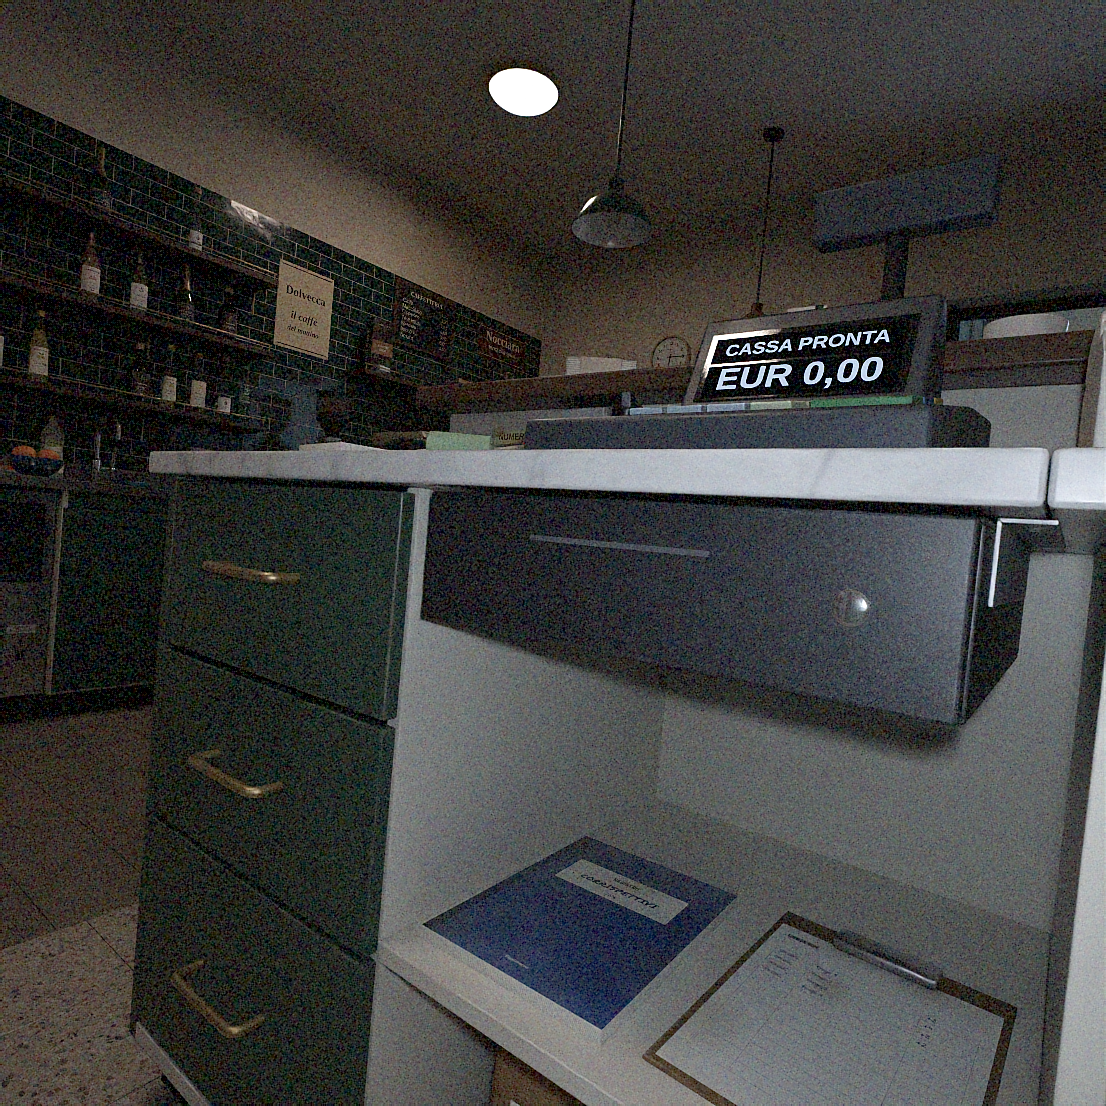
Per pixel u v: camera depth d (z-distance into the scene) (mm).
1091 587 772
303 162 3784
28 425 2905
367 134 3972
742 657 432
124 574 2698
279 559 782
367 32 3140
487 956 650
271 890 771
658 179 4174
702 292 4709
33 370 2792
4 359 2822
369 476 650
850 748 958
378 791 669
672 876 841
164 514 2899
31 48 2808
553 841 910
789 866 929
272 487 795
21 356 2865
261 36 3230
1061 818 814
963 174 657
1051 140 3466
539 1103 723
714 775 1077
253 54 3363
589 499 507
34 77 2824
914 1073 563
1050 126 3360
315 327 3916
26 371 2723
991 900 854
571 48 3123
